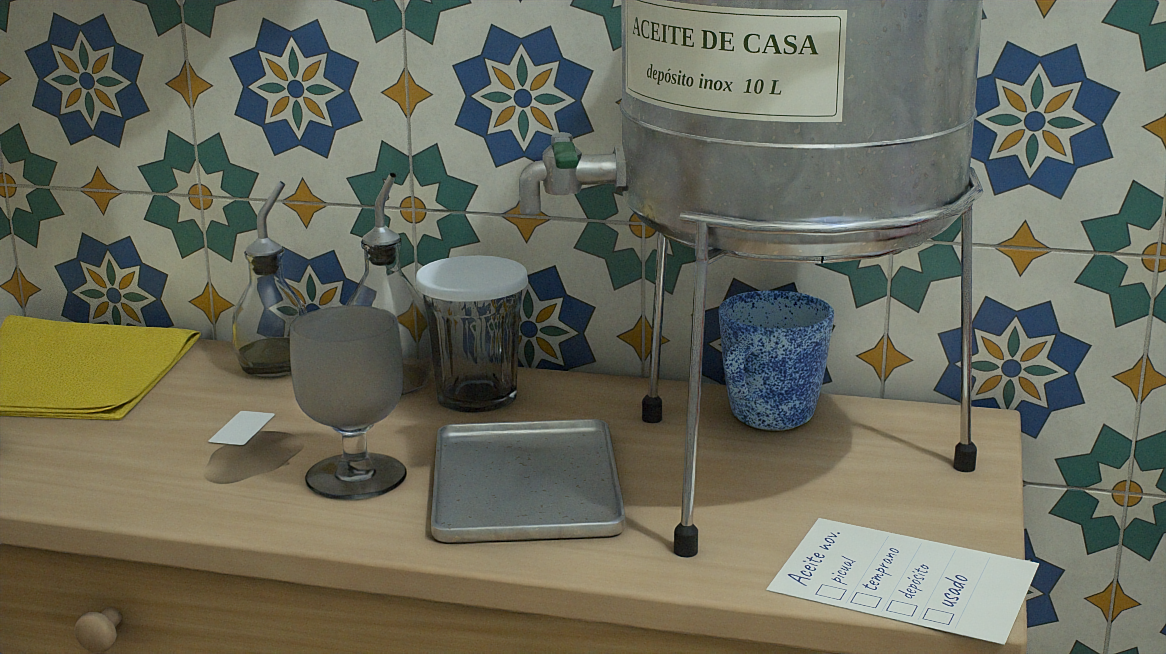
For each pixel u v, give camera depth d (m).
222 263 1.343
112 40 1.293
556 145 0.957
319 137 1.275
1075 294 1.159
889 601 0.921
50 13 1.299
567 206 1.240
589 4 1.176
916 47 0.877
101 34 1.294
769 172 0.894
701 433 1.157
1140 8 1.075
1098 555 1.229
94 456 1.130
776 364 1.120
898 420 1.175
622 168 0.986
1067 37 1.095
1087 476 1.208
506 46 1.206
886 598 0.925
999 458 1.108
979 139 1.137
